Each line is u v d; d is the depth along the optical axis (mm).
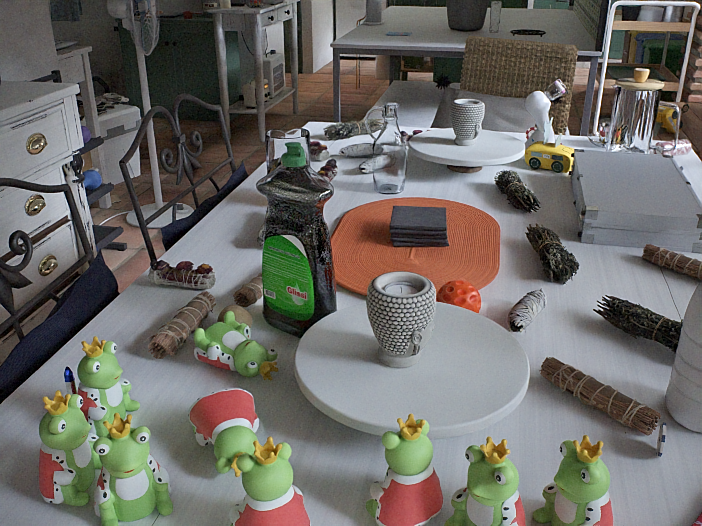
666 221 1223
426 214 1264
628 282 1134
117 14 3023
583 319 1028
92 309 1097
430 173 1640
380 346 826
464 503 653
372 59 7583
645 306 1062
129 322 1026
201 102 1614
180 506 698
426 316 771
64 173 2111
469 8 3788
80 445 693
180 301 1083
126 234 3273
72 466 694
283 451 630
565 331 997
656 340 948
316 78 6635
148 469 673
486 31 3883
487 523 628
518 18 4435
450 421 720
